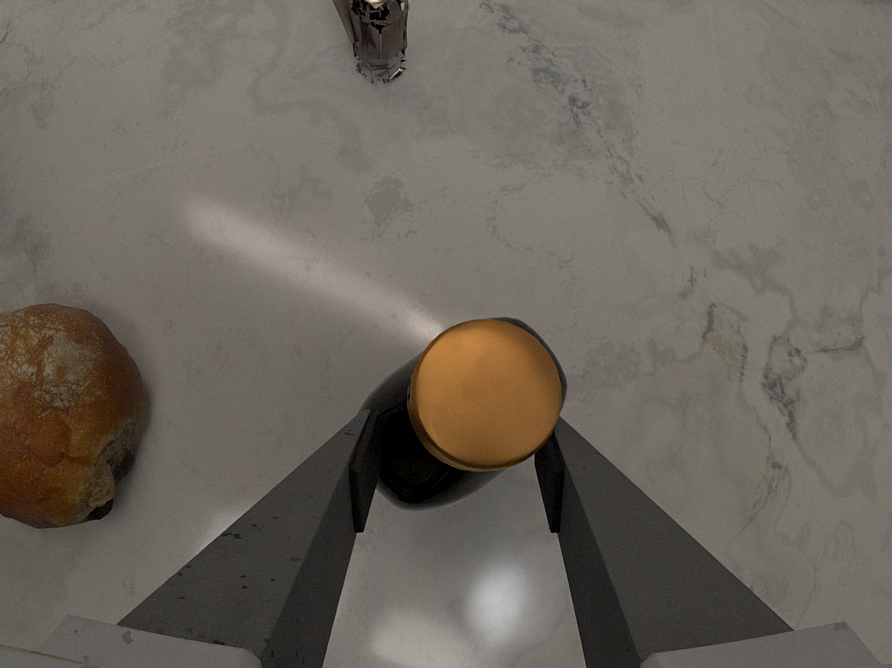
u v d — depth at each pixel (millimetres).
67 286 255
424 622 235
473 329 122
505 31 306
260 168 276
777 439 265
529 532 247
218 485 241
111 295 256
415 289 268
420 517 245
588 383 264
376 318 263
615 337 270
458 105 292
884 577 252
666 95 305
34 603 218
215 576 75
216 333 256
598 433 259
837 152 310
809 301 284
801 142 308
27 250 257
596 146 293
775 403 269
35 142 270
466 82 295
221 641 61
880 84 330
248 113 282
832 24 339
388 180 279
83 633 54
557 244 278
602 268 277
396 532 243
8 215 260
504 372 120
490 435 117
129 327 253
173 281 260
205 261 263
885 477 265
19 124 272
